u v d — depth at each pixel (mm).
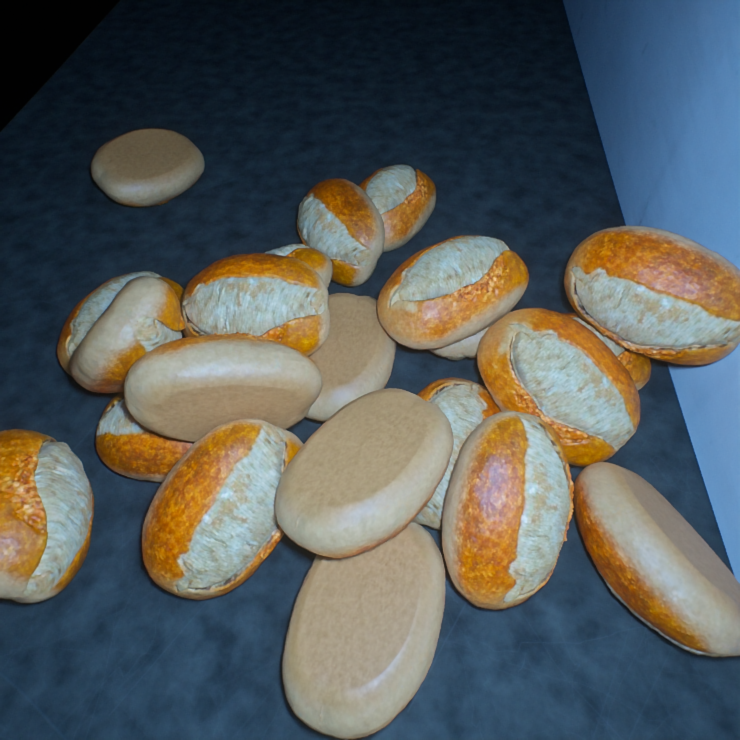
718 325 309
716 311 306
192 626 323
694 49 411
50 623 328
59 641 322
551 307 466
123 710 299
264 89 720
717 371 351
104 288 425
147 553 297
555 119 647
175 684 305
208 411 306
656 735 284
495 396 351
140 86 735
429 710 293
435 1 870
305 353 356
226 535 287
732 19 363
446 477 325
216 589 302
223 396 299
